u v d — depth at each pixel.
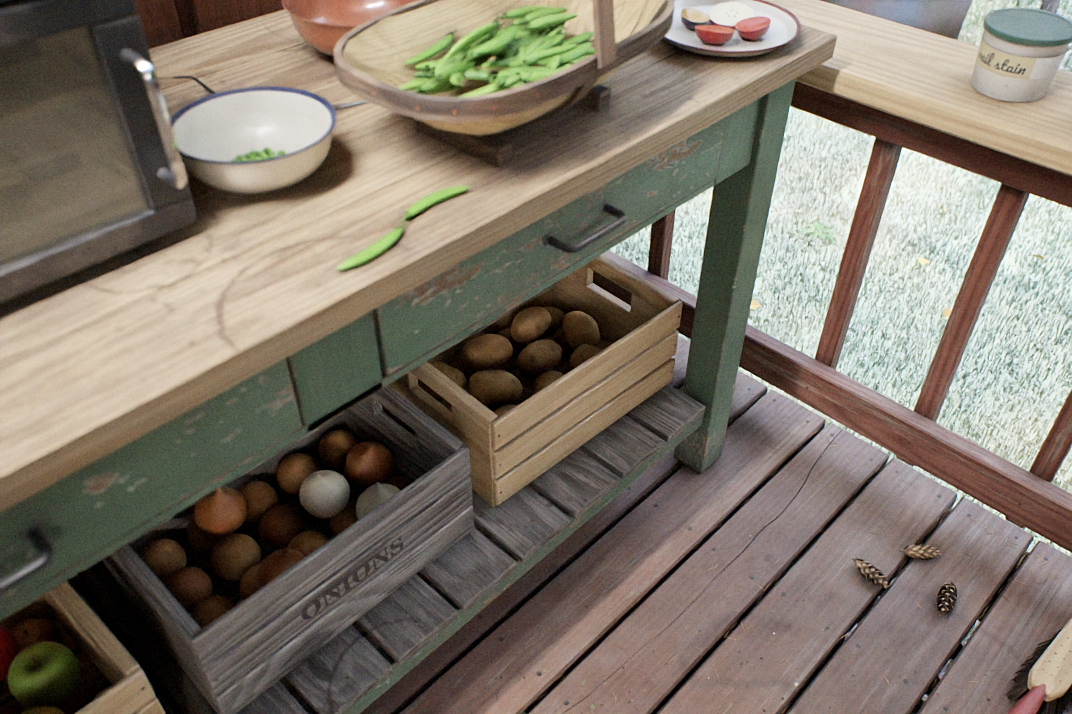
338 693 1.243
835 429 1.911
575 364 1.621
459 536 1.415
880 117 1.435
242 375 0.781
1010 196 1.391
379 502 1.329
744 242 1.454
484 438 1.395
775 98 1.305
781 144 1.387
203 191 0.959
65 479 0.743
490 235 0.935
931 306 3.650
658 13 1.043
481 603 1.408
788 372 1.831
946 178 4.471
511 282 1.059
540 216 0.982
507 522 1.466
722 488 1.786
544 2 1.156
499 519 1.470
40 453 0.677
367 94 0.908
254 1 1.320
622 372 1.553
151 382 0.734
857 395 1.735
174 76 1.165
